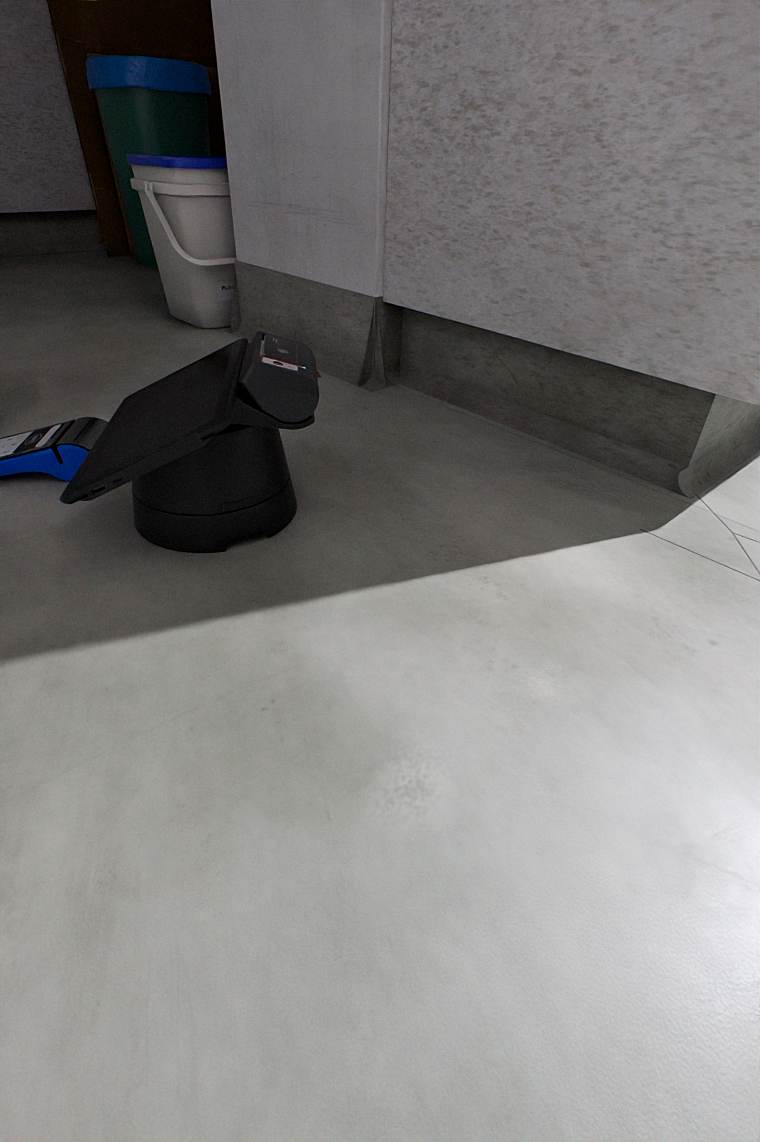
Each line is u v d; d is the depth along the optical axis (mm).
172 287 1232
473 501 660
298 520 613
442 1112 239
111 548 559
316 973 278
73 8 1620
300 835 334
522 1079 248
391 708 412
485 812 350
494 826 343
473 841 335
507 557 571
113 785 355
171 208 1090
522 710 415
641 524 633
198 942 287
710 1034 263
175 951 283
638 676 446
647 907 308
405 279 856
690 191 551
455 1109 240
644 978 281
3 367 983
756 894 315
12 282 1556
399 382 983
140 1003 265
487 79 652
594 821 347
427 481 695
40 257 1894
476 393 896
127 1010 263
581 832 341
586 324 678
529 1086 246
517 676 442
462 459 749
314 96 831
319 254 953
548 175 644
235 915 297
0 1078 241
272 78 879
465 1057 254
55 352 1061
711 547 600
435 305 833
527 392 827
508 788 364
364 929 294
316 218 926
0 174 1736
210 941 287
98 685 419
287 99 873
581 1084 247
